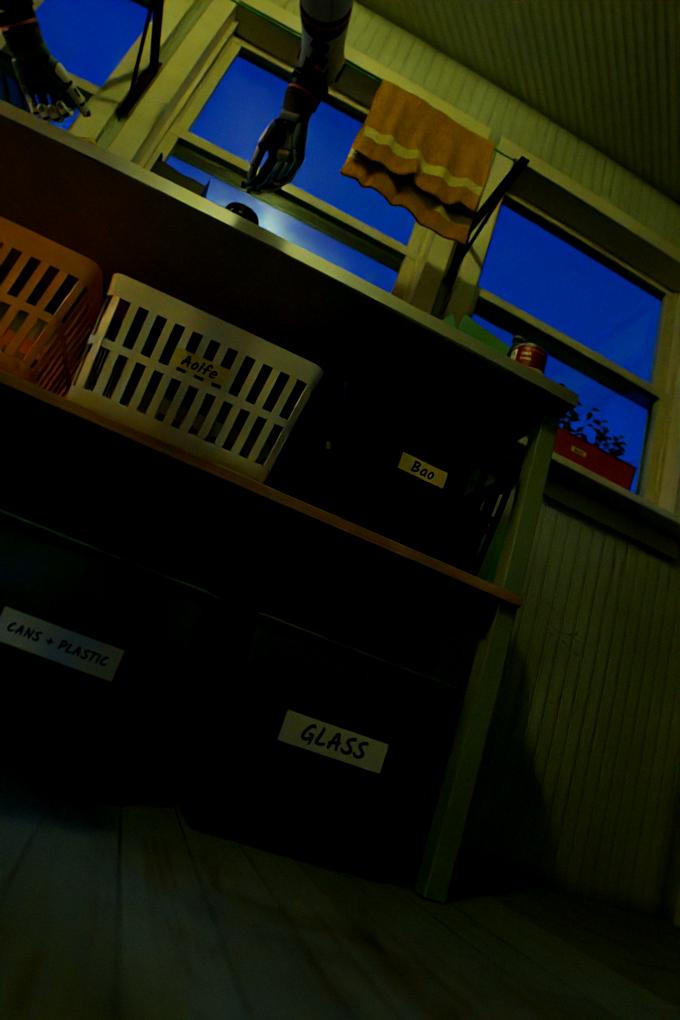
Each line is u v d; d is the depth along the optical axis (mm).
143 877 565
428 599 1193
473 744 972
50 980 328
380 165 1384
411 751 957
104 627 852
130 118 1526
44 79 1004
